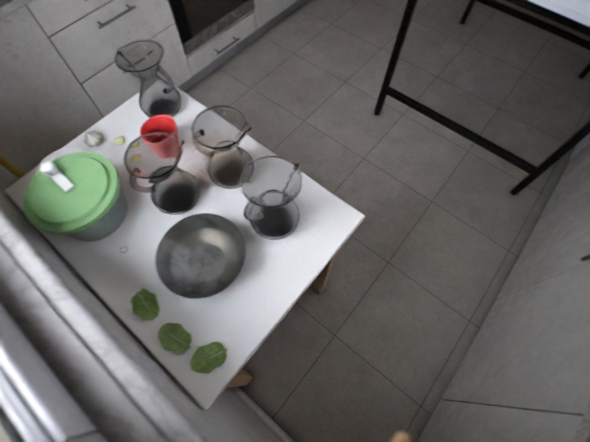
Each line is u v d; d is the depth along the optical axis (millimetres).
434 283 1592
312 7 2577
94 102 1649
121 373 498
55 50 1372
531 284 1217
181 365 750
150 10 1595
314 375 1417
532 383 841
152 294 814
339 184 1844
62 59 1415
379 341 1477
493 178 1857
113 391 487
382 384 1399
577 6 1071
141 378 496
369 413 1352
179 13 1722
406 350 1459
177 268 832
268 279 839
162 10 1644
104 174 819
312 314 1532
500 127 2024
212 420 731
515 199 1796
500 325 1225
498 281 1593
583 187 1364
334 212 922
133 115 1088
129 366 503
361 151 1944
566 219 1312
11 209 897
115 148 1028
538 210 1765
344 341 1478
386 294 1570
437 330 1495
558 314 938
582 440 560
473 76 2225
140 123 1072
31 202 785
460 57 2311
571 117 2060
